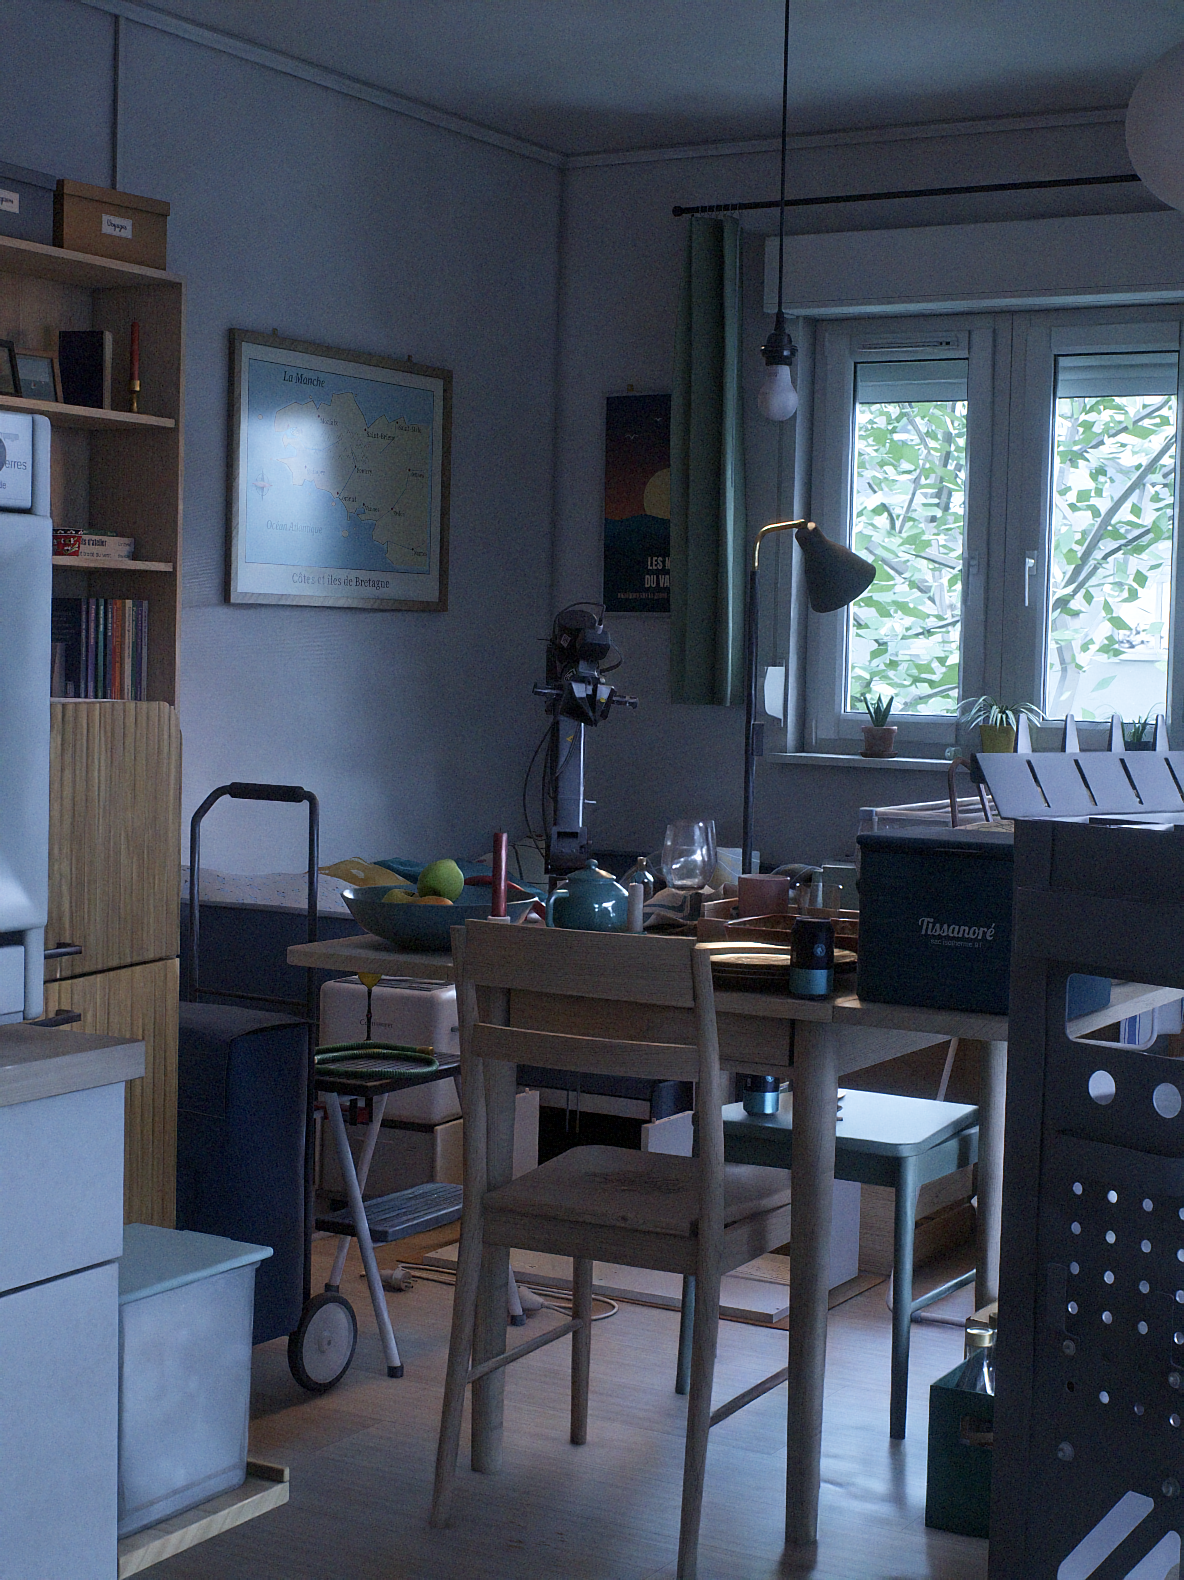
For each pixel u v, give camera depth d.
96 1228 1.822
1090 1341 2.541
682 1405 3.914
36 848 1.816
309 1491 3.474
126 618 5.503
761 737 5.077
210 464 6.058
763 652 7.134
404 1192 4.327
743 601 7.103
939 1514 3.381
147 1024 3.524
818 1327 3.300
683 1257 3.234
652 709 7.325
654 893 6.314
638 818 7.362
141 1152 3.527
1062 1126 2.566
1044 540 6.795
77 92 5.582
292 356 6.307
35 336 5.469
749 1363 4.154
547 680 4.272
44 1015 3.286
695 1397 3.191
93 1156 1.815
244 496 6.168
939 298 6.698
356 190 6.520
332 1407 3.859
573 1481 3.545
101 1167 1.823
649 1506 3.448
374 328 6.623
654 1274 4.651
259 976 5.509
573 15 5.727
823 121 6.813
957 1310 4.520
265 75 6.165
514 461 7.263
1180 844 2.442
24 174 5.071
